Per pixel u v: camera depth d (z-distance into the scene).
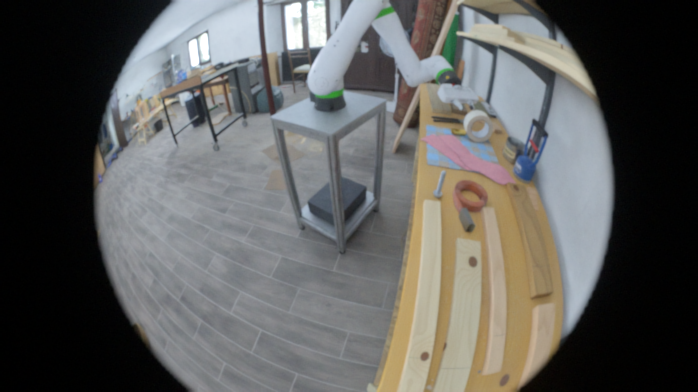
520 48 0.313
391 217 1.612
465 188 0.575
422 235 0.469
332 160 0.915
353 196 1.421
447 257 0.429
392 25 0.730
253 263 1.322
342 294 1.185
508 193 0.561
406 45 0.808
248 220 1.599
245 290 1.169
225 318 1.001
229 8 3.190
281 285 1.217
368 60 3.372
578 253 0.288
